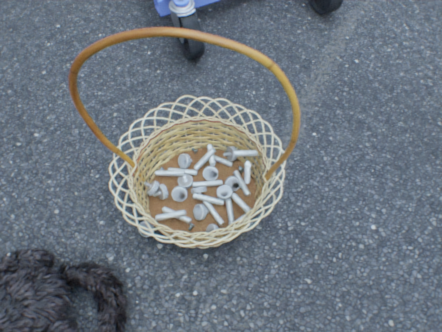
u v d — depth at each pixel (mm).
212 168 824
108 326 675
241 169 841
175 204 811
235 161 863
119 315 689
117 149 718
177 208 806
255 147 795
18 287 645
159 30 480
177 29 478
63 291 680
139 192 780
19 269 667
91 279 718
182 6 967
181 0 968
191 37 479
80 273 724
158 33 481
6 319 606
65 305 673
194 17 976
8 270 677
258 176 806
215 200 794
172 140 842
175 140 852
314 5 1161
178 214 772
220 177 843
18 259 693
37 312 638
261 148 783
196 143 871
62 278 710
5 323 602
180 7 969
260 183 790
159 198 820
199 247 785
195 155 874
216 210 802
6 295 626
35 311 636
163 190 796
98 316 701
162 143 836
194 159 869
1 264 680
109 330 678
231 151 840
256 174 823
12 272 681
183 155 844
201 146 878
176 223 789
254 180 837
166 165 862
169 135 835
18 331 607
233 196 805
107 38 502
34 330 625
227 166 857
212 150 821
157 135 807
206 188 829
